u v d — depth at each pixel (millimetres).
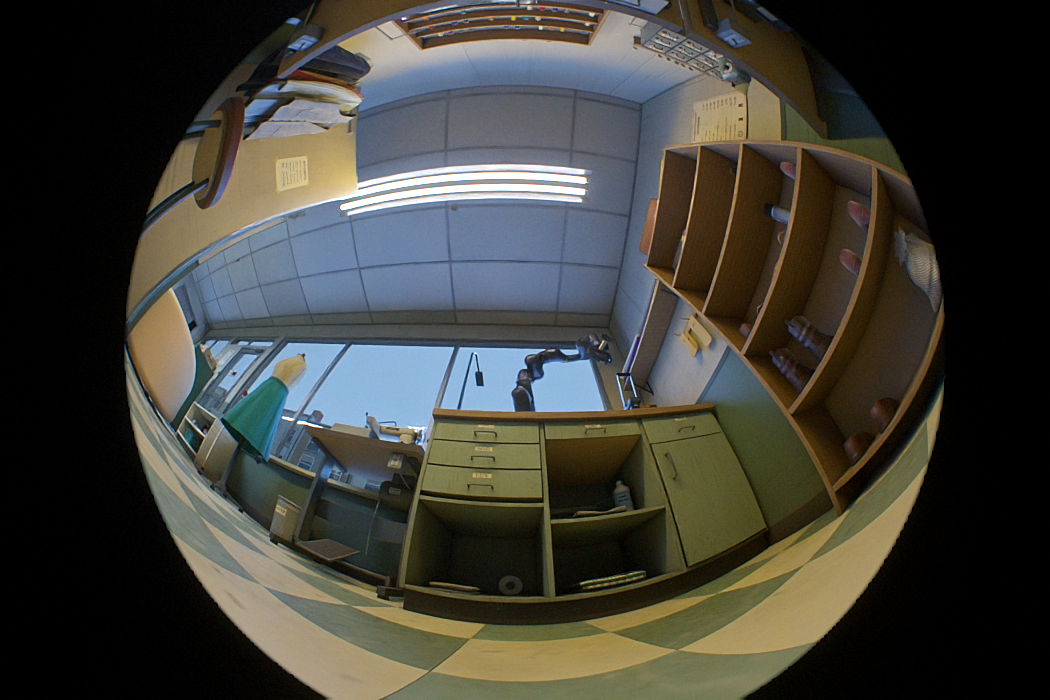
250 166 412
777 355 561
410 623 281
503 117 1698
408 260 2509
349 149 1194
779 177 546
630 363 2056
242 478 876
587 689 64
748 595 171
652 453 1084
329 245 2254
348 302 2734
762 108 444
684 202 1229
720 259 813
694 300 1085
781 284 544
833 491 229
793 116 300
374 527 893
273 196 679
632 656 128
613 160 1975
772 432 741
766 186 589
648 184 1845
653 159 1665
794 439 605
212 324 2507
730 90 564
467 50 801
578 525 782
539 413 1132
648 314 1701
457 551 1028
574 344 2863
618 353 2704
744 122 608
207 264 1708
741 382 993
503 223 2352
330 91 399
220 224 371
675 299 1613
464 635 279
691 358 1455
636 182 2072
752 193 622
